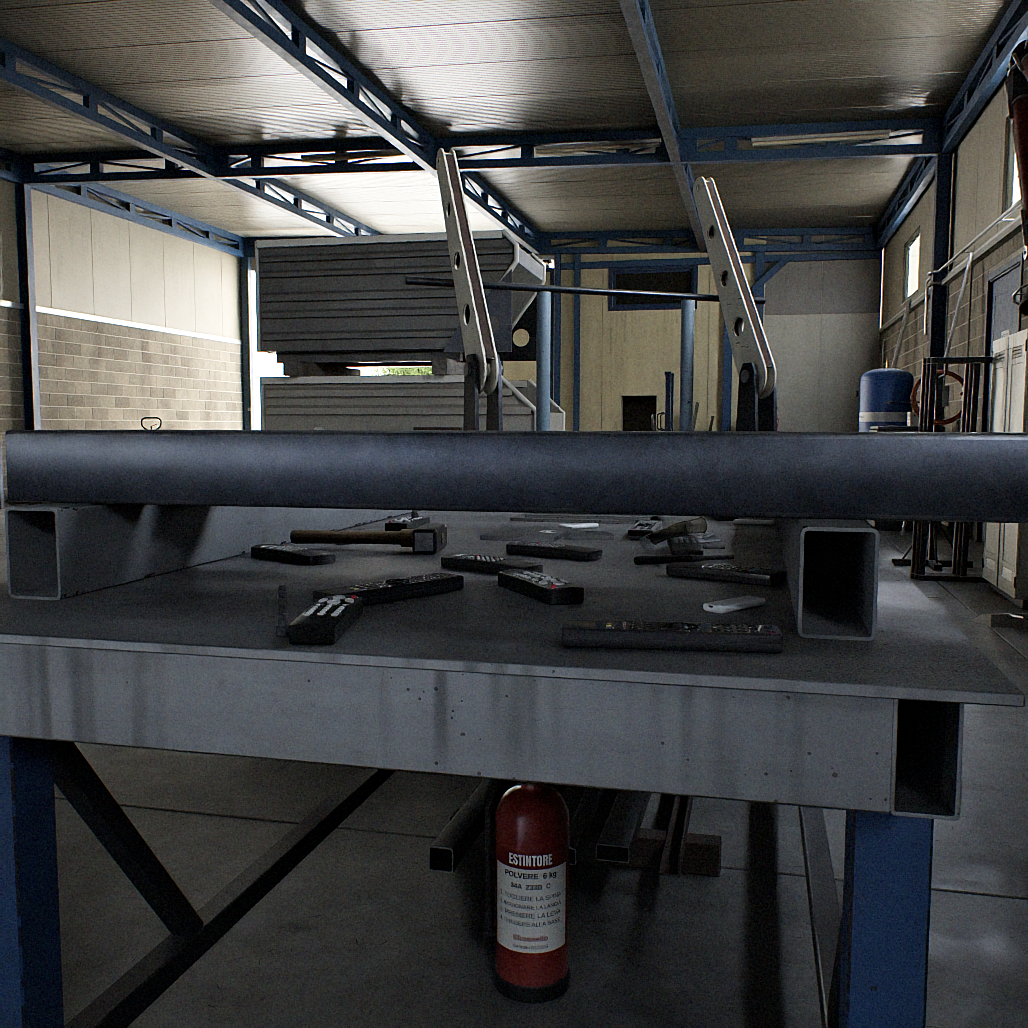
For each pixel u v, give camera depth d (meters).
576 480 1.204
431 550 1.754
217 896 1.907
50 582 1.376
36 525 1.347
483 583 1.434
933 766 1.017
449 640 1.052
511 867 1.900
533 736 0.994
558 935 1.920
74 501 1.360
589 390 19.113
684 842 2.403
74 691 1.117
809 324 18.064
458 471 1.235
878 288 17.736
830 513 1.143
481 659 0.966
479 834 2.494
